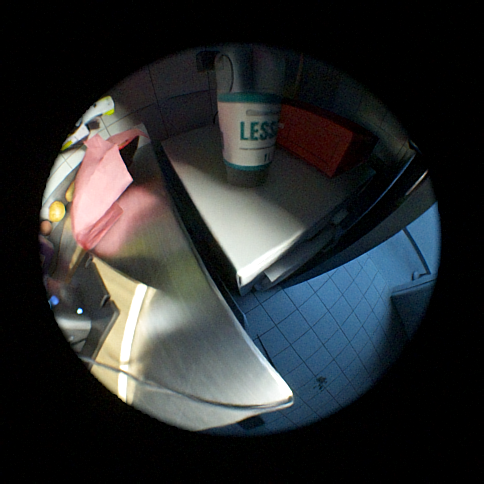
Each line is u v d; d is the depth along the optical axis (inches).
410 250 39.22
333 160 7.55
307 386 21.15
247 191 8.31
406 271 34.28
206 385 3.25
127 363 3.14
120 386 2.12
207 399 2.87
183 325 4.51
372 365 19.25
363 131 8.81
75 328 2.16
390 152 16.31
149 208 7.41
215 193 8.28
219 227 7.07
